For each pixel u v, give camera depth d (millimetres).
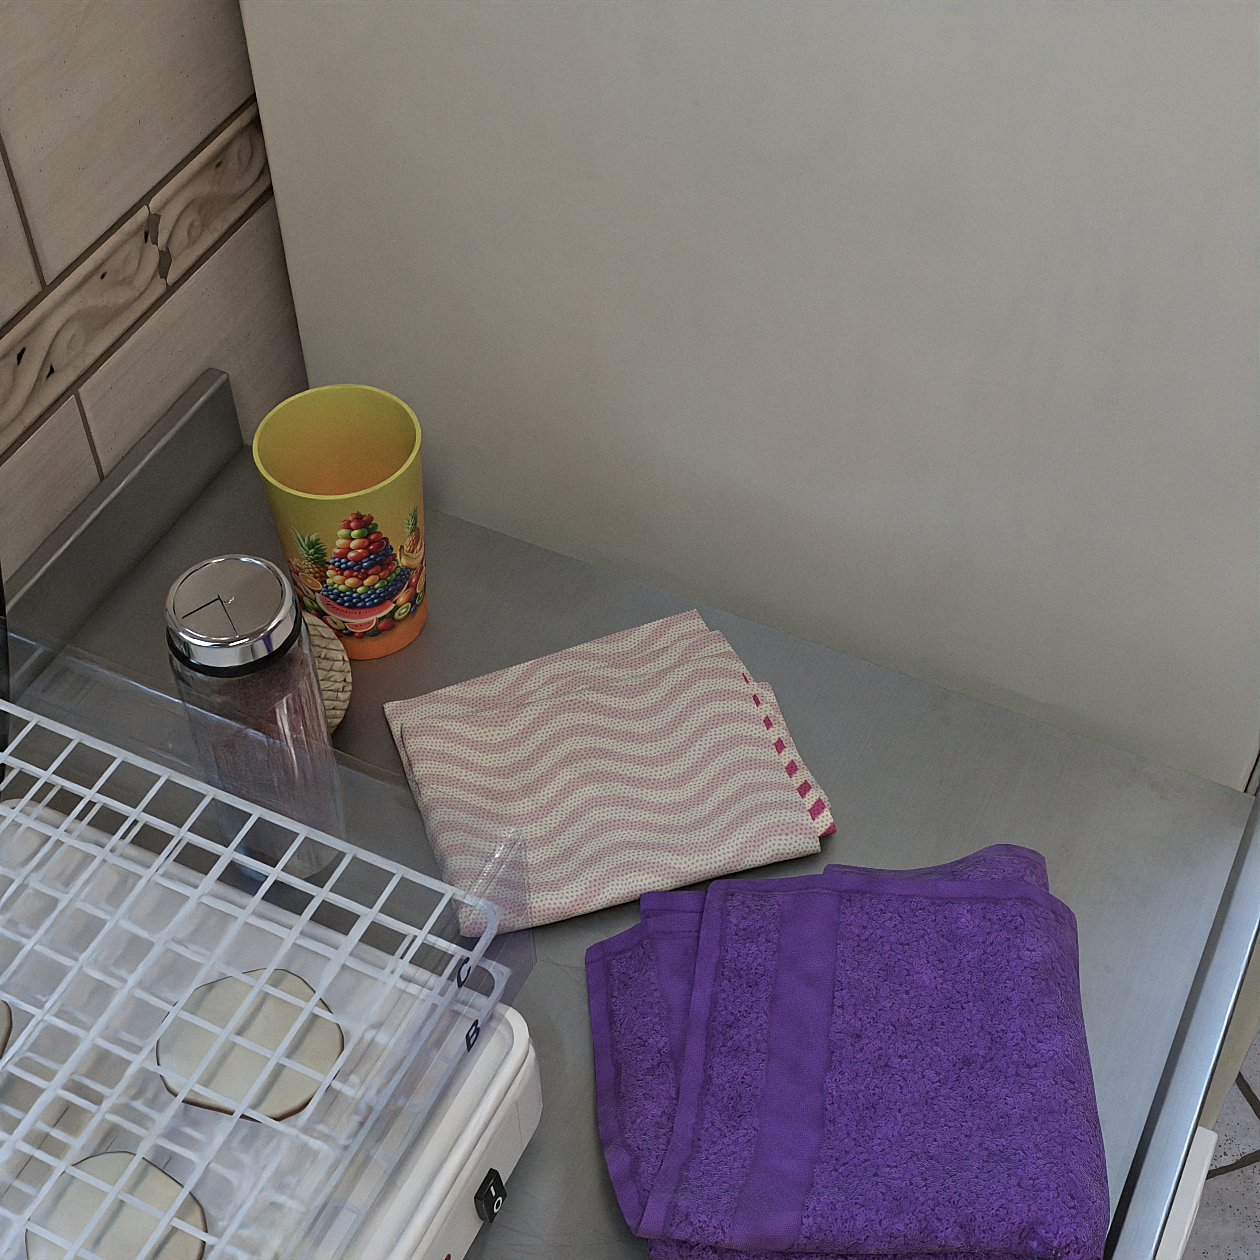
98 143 926
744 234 896
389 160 965
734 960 847
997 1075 804
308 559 944
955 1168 771
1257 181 760
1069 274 830
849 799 940
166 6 939
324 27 923
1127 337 839
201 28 970
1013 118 789
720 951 850
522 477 1092
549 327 997
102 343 982
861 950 845
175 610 796
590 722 961
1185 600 931
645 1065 823
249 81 1024
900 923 854
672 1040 829
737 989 837
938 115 804
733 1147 790
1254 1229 1731
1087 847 920
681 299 942
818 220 871
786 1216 757
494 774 941
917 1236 754
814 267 891
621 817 923
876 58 799
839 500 990
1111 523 918
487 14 873
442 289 1013
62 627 1002
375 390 952
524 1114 780
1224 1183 1761
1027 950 836
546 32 866
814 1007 827
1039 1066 804
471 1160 741
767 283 910
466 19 881
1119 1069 842
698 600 1098
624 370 994
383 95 936
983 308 863
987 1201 757
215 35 983
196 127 994
